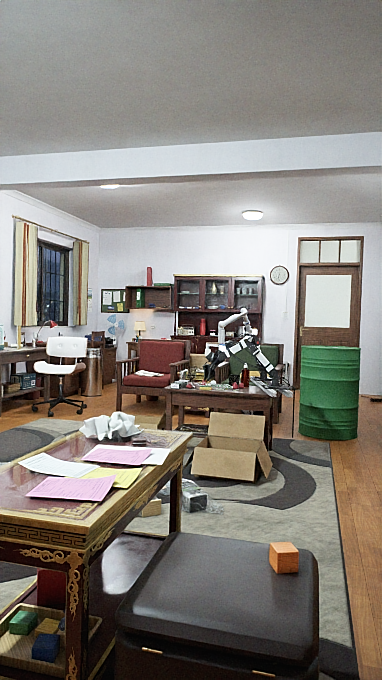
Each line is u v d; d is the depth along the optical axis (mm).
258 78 3216
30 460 1652
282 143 4247
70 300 8105
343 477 3533
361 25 2617
